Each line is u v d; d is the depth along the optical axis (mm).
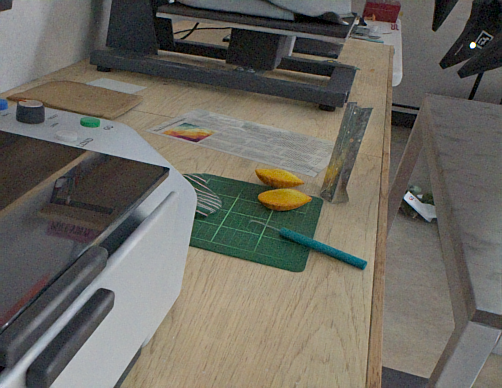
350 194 885
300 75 1555
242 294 626
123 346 406
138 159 498
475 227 731
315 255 713
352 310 617
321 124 1186
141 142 519
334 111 1278
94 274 306
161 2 1508
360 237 764
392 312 2254
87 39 1512
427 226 2946
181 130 1081
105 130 505
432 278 2502
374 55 1891
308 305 618
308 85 1281
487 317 573
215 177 894
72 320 290
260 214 794
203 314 589
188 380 504
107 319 352
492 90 4121
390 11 3404
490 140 1057
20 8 1186
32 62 1290
